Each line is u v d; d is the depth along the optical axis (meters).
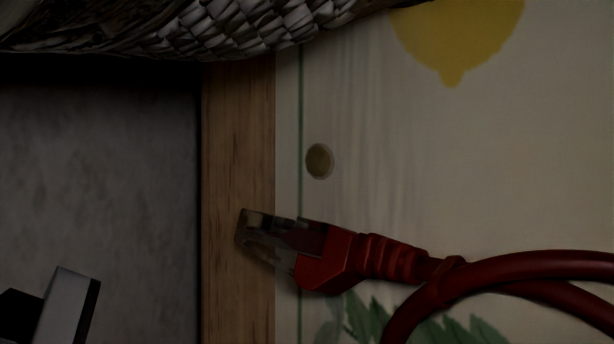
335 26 0.142
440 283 0.172
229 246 0.222
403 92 0.188
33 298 0.130
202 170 0.225
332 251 0.186
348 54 0.195
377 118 0.192
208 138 0.223
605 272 0.158
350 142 0.197
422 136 0.186
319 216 0.203
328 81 0.199
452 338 0.186
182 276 0.245
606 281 0.165
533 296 0.169
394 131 0.190
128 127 0.226
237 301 0.222
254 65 0.212
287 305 0.211
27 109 0.202
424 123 0.185
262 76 0.211
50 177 0.209
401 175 0.190
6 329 0.123
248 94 0.214
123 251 0.228
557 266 0.161
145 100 0.230
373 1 0.140
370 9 0.147
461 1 0.178
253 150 0.214
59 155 0.210
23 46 0.109
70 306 0.127
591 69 0.164
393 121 0.190
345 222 0.199
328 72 0.198
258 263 0.216
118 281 0.228
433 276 0.173
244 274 0.219
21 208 0.203
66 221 0.213
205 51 0.130
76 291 0.130
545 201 0.171
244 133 0.215
